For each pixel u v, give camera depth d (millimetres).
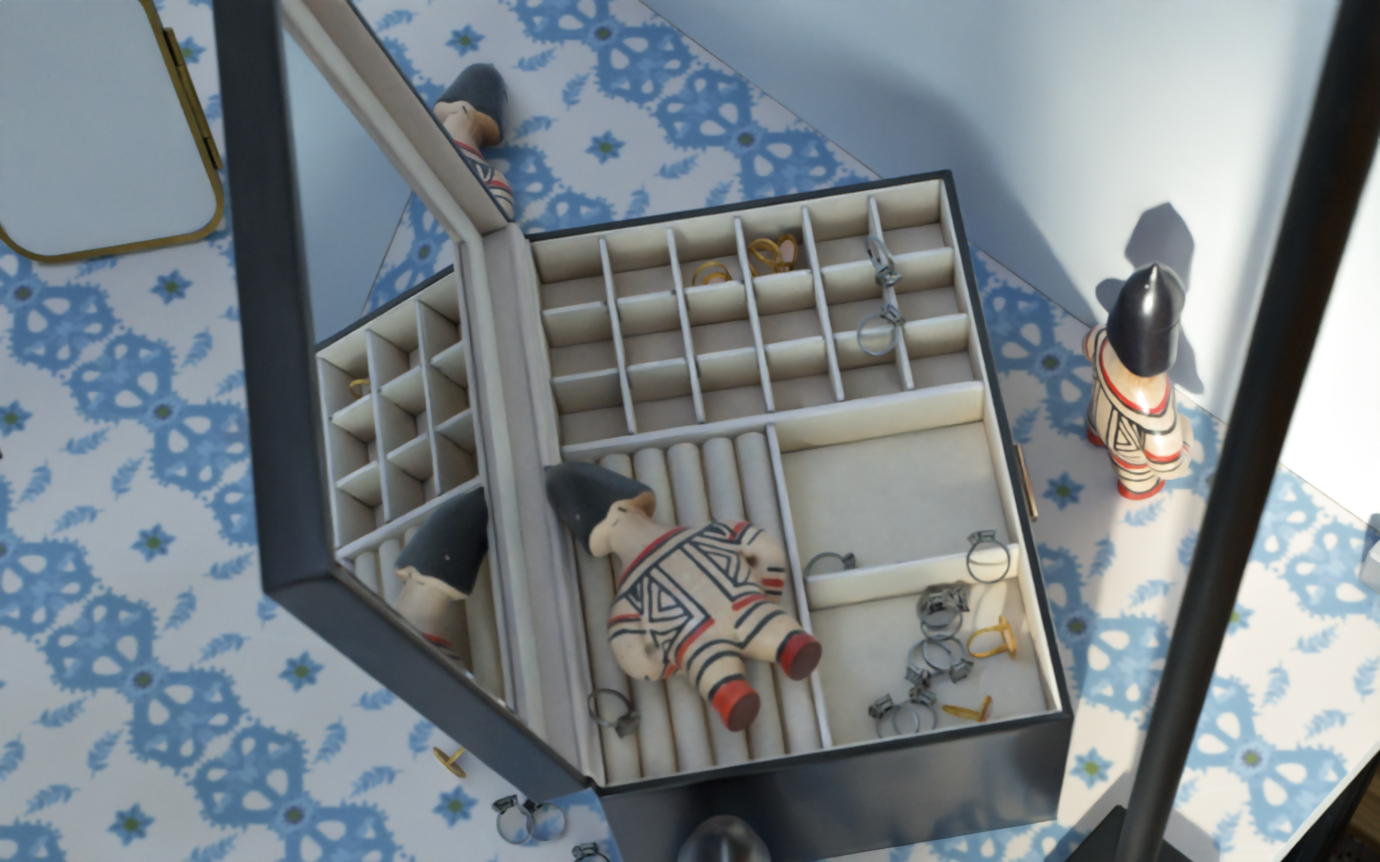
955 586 893
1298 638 979
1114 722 966
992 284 1059
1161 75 865
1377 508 985
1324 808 973
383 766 968
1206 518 615
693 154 1094
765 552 847
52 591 1007
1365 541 998
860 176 1086
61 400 1047
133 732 978
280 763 970
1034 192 994
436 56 1122
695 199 1084
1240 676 973
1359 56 431
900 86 1009
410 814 959
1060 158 958
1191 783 953
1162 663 977
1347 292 882
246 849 954
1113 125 912
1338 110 446
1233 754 958
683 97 1108
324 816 959
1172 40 844
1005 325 1050
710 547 841
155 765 971
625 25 1127
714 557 838
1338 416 952
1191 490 1011
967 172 1023
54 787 968
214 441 1036
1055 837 945
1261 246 900
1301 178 471
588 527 848
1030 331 1048
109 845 957
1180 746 757
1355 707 965
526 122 1105
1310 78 804
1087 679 975
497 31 1127
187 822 960
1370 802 1555
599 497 851
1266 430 559
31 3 982
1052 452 1021
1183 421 973
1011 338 1047
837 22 1008
